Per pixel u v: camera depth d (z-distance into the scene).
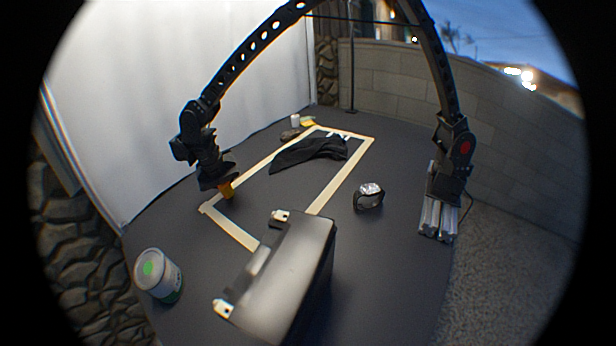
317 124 0.892
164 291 0.224
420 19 0.179
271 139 0.791
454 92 0.248
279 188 0.528
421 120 1.394
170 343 0.162
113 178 0.342
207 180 0.422
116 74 0.253
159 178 0.522
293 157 0.635
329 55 1.372
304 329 0.195
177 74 0.446
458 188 0.346
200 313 0.238
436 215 0.350
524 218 0.933
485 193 1.256
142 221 0.423
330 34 1.261
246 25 0.579
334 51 1.414
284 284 0.168
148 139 0.445
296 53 0.900
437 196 0.388
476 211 1.247
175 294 0.248
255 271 0.187
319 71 1.334
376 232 0.385
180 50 0.411
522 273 0.556
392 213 0.423
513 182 0.965
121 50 0.226
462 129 0.273
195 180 0.587
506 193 1.064
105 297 0.296
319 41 1.193
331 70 1.477
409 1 0.162
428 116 1.333
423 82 1.197
